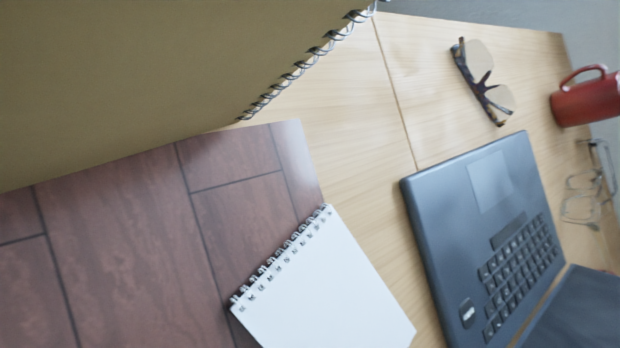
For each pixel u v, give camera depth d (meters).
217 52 0.094
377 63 0.316
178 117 0.143
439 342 0.299
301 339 0.209
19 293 0.141
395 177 0.302
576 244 0.552
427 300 0.299
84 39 0.063
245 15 0.080
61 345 0.146
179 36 0.076
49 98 0.079
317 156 0.252
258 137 0.223
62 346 0.146
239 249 0.202
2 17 0.050
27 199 0.147
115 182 0.168
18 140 0.096
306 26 0.104
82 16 0.056
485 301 0.330
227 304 0.192
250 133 0.220
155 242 0.175
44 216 0.150
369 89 0.302
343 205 0.259
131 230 0.169
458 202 0.331
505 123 0.467
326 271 0.229
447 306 0.292
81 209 0.158
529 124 0.521
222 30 0.083
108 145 0.139
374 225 0.275
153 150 0.182
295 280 0.213
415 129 0.334
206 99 0.135
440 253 0.299
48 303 0.145
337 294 0.231
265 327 0.195
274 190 0.224
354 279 0.243
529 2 0.768
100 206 0.163
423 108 0.349
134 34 0.068
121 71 0.081
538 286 0.407
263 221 0.215
